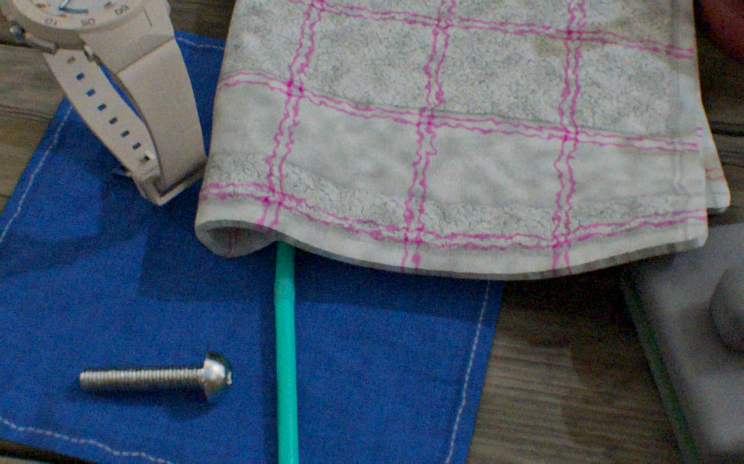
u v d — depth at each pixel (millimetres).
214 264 378
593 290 375
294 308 369
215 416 347
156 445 342
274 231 354
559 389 354
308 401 350
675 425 341
